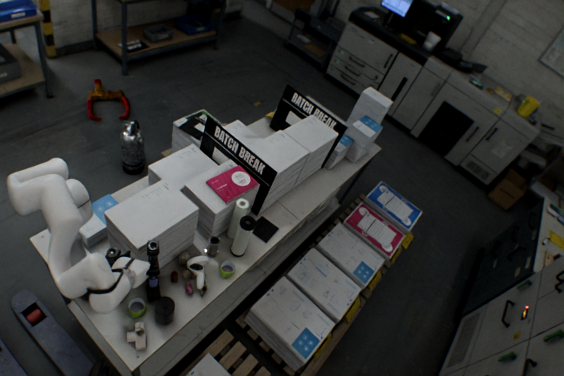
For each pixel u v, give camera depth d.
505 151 3.815
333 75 4.810
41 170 0.929
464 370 2.043
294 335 2.013
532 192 4.187
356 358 2.366
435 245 3.321
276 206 1.898
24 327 1.900
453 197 3.923
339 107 4.505
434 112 4.157
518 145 3.690
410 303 2.794
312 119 2.031
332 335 2.134
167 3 4.303
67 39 3.579
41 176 0.860
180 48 4.391
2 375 1.644
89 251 1.438
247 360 2.032
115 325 1.279
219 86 4.059
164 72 3.945
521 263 2.405
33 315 1.898
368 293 2.580
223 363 1.984
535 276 2.084
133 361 1.216
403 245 2.960
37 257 2.194
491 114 3.735
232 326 2.281
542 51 3.895
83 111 3.185
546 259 2.257
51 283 2.116
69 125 3.023
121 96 3.351
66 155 2.801
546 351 1.473
